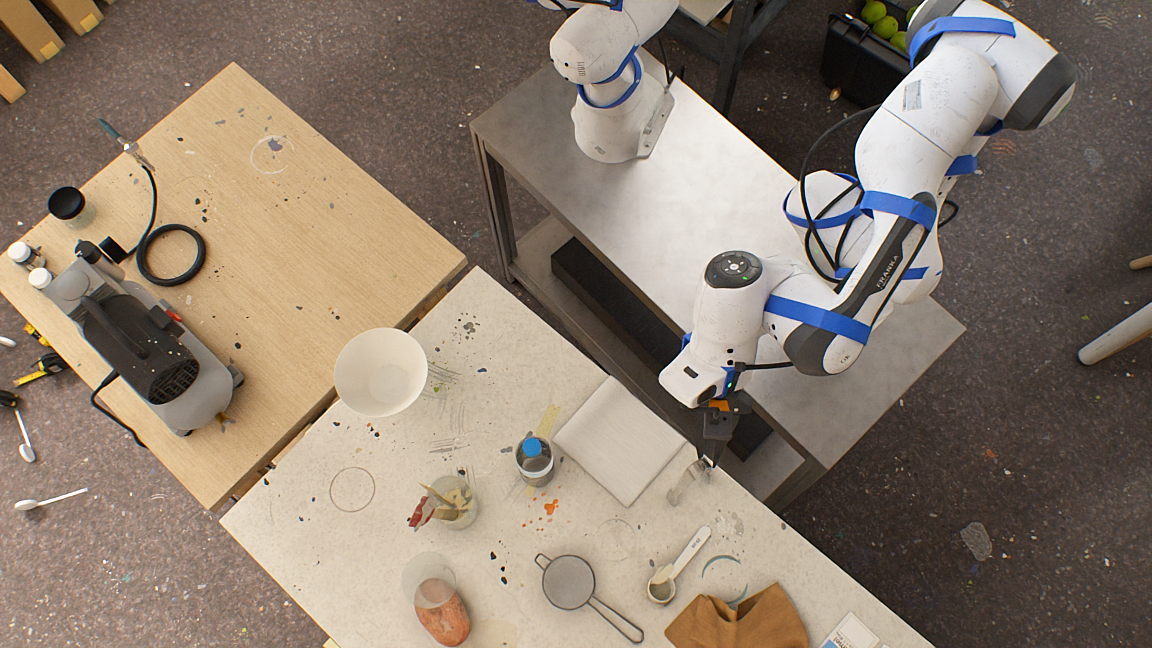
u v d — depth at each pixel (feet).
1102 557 7.472
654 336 7.311
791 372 5.404
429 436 4.908
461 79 9.193
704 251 5.692
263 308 5.178
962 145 3.518
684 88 6.131
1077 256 8.472
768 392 5.360
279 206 5.415
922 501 7.649
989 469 7.745
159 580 7.421
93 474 7.740
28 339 8.188
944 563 7.463
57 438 7.854
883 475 7.730
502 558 4.675
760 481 7.219
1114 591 7.372
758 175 5.888
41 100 9.126
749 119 9.016
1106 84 9.174
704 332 3.754
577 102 5.824
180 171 5.505
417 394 4.543
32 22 8.887
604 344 7.638
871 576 7.428
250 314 5.165
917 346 5.462
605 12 4.792
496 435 4.909
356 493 4.796
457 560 4.671
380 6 9.531
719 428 3.869
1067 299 8.314
